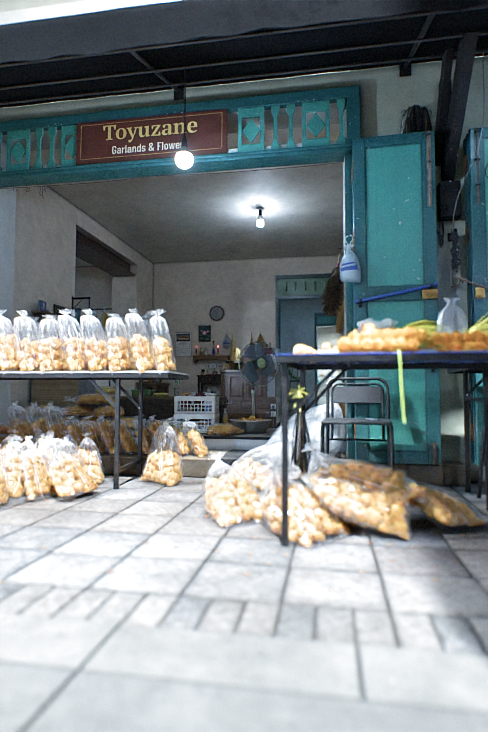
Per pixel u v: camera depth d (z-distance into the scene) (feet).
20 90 11.802
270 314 29.609
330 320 41.532
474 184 10.560
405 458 10.461
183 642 3.899
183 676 3.434
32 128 13.198
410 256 10.706
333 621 4.287
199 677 3.422
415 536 6.804
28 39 8.222
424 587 5.028
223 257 29.712
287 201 20.961
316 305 41.706
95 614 4.409
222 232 25.053
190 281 30.585
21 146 13.244
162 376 9.940
